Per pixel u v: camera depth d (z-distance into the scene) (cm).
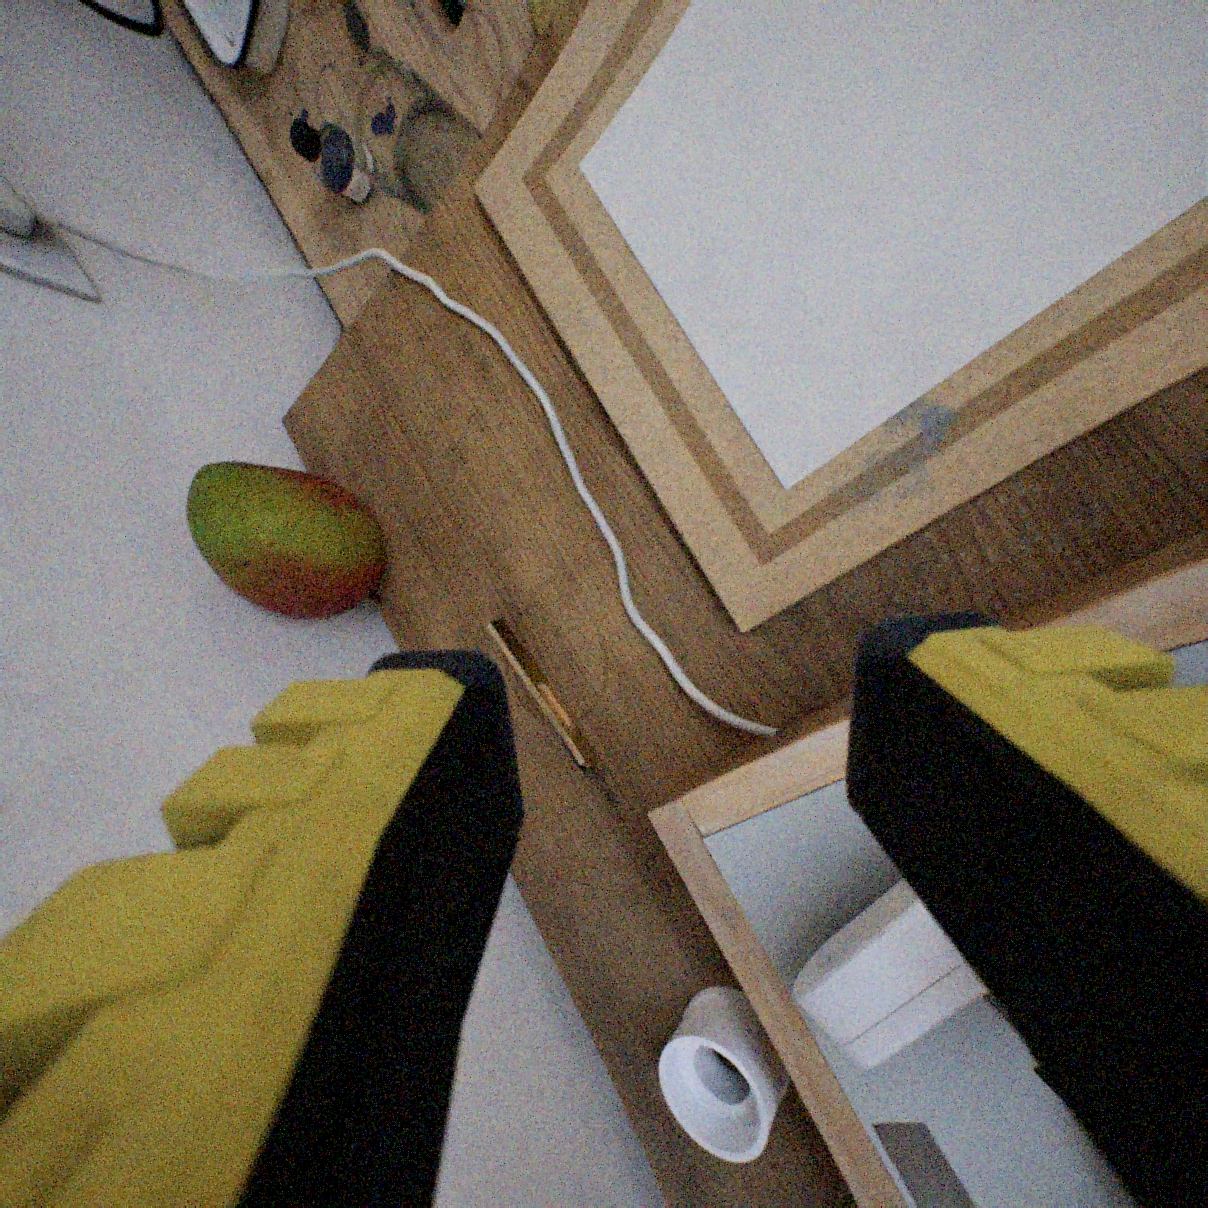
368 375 51.6
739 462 36.4
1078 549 30.3
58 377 48.6
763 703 38.5
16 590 39.7
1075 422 28.9
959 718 5.2
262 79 73.0
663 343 37.8
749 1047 38.1
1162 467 28.8
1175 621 22.5
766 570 36.3
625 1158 48.8
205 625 46.1
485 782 5.9
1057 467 30.3
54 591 40.8
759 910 31.0
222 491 42.5
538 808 48.1
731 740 39.8
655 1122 46.1
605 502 42.3
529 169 40.9
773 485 35.6
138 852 36.9
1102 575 29.1
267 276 59.6
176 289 61.1
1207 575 22.1
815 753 28.8
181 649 44.1
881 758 6.3
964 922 5.3
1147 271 27.7
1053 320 29.0
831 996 25.8
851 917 28.9
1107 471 29.6
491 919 6.0
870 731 6.4
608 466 41.9
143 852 37.1
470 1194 40.7
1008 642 5.8
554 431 42.9
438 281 47.0
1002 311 29.6
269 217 77.6
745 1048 37.9
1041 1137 26.6
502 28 58.0
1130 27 27.9
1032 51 29.0
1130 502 29.3
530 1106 45.5
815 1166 40.5
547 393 43.5
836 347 33.1
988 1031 26.8
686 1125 39.3
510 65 58.0
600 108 38.1
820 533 34.6
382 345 50.5
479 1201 40.9
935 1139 28.5
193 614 45.9
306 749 5.2
